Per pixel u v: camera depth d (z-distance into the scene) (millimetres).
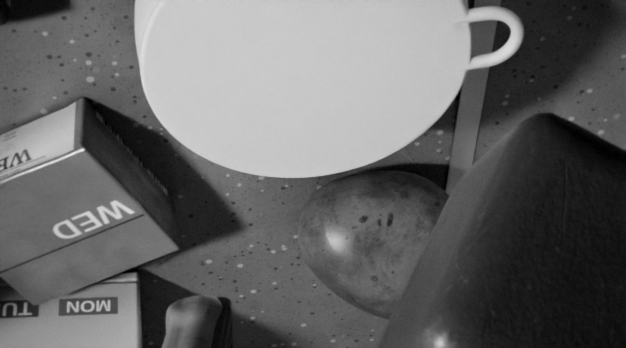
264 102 474
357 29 451
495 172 101
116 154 563
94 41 535
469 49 464
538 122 101
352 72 467
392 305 580
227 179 609
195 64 455
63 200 557
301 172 505
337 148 497
